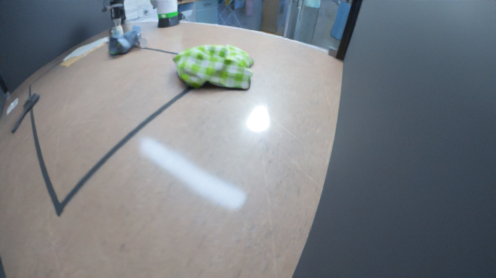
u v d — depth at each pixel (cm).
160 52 60.9
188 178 26.4
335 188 20.2
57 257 12.5
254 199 25.0
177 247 19.2
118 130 31.8
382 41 18.1
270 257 19.5
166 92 41.6
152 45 67.5
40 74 57.7
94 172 24.4
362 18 40.1
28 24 39.4
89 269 13.7
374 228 8.3
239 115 37.3
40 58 62.8
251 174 27.9
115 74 48.7
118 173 25.2
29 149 23.8
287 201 25.1
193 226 21.5
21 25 33.7
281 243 20.8
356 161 16.8
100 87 43.2
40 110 34.5
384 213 8.0
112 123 33.0
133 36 59.7
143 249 18.1
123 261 16.3
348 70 45.3
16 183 16.6
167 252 18.5
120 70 50.7
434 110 6.0
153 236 19.6
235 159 29.6
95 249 16.1
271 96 43.1
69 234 15.9
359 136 18.8
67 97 39.6
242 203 24.5
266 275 17.8
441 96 5.5
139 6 138.6
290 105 41.2
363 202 11.4
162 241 19.4
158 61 54.8
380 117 14.1
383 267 5.5
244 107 39.3
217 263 18.5
